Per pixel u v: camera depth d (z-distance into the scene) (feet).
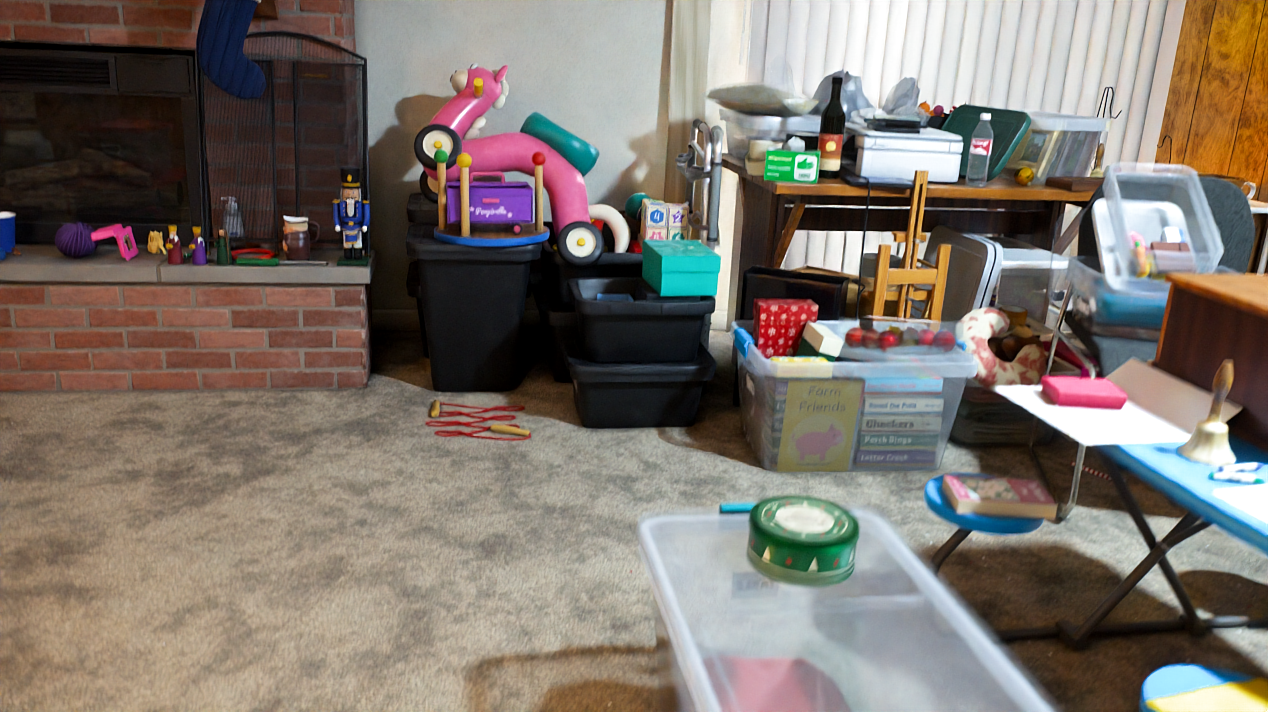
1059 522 8.315
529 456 9.102
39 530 7.372
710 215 10.390
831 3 12.086
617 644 6.335
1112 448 5.499
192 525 7.557
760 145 10.098
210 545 7.280
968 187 10.032
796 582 4.994
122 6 9.943
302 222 10.139
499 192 10.020
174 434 9.194
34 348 9.946
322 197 10.495
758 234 11.000
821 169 10.141
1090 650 6.522
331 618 6.456
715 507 8.272
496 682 5.904
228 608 6.510
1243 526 4.608
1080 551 7.842
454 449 9.166
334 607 6.579
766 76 12.223
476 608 6.656
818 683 5.566
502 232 10.252
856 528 5.105
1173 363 6.125
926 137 10.074
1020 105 12.912
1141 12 12.812
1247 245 8.806
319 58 10.387
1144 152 13.382
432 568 7.123
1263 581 7.520
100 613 6.398
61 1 9.845
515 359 10.616
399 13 11.657
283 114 10.481
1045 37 12.698
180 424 9.431
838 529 5.090
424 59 11.851
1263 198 14.243
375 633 6.322
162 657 5.983
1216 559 7.822
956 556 7.664
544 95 12.201
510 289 10.278
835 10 12.144
